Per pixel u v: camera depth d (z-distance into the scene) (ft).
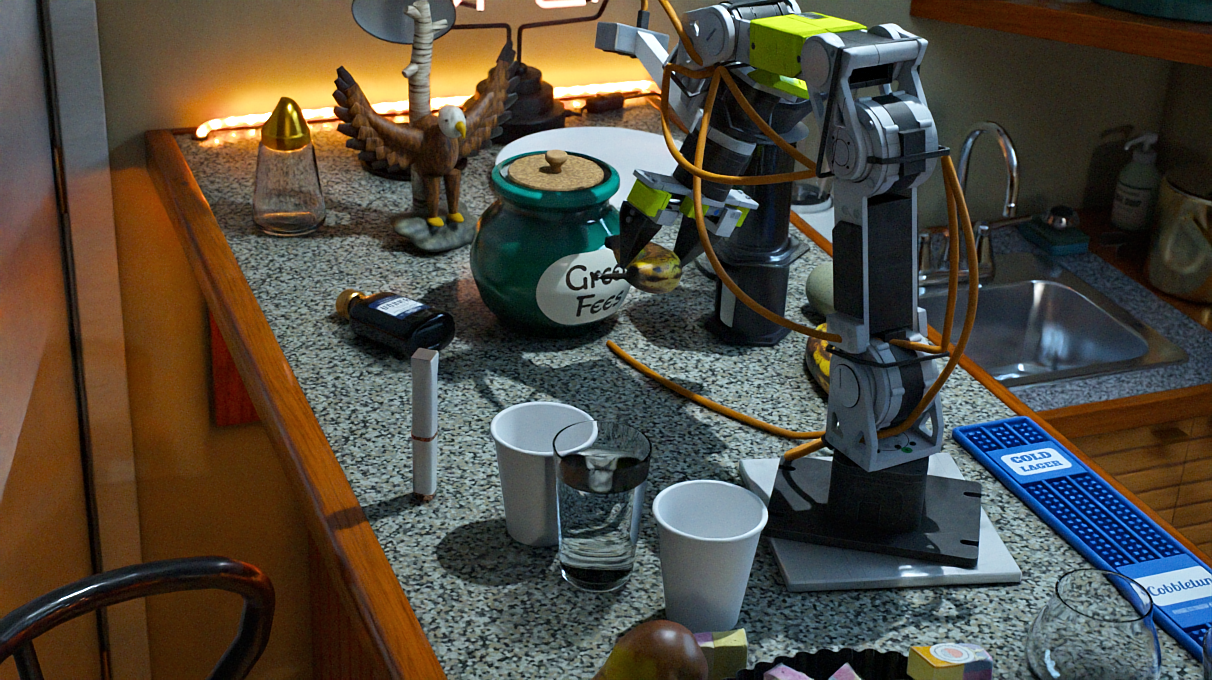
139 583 5.364
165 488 8.638
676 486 4.818
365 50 8.059
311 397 5.841
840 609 4.921
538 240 6.070
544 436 5.220
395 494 5.344
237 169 7.525
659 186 5.372
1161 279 8.960
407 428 5.690
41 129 7.611
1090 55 9.506
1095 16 8.595
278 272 6.661
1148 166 9.549
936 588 5.029
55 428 8.053
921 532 5.157
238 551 8.933
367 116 6.640
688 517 4.866
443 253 6.869
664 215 5.446
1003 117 9.476
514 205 6.110
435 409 5.206
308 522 5.455
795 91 5.351
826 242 7.076
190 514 8.747
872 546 5.099
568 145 7.807
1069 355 9.030
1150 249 9.034
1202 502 8.450
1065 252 9.340
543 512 5.061
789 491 5.324
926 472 5.093
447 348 6.181
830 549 5.114
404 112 8.181
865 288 4.978
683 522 4.864
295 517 8.967
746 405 5.911
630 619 4.840
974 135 8.647
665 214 5.446
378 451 5.559
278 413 5.726
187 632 9.027
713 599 4.713
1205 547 8.584
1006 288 9.001
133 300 8.171
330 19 7.940
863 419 5.030
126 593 5.343
